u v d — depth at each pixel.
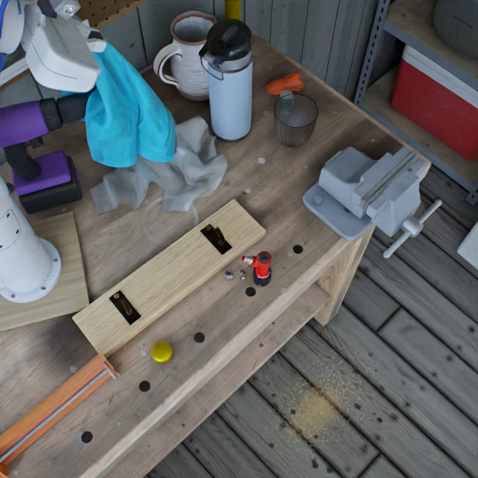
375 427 1.705
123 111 0.897
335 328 1.859
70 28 0.731
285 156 1.110
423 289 1.925
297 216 1.045
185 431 1.466
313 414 1.725
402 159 0.954
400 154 0.959
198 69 1.092
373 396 1.751
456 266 1.966
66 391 0.834
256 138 1.131
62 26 0.723
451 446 1.674
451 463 1.650
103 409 0.877
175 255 0.985
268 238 1.023
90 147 0.941
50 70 0.674
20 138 0.875
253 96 1.184
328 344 1.833
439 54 1.751
